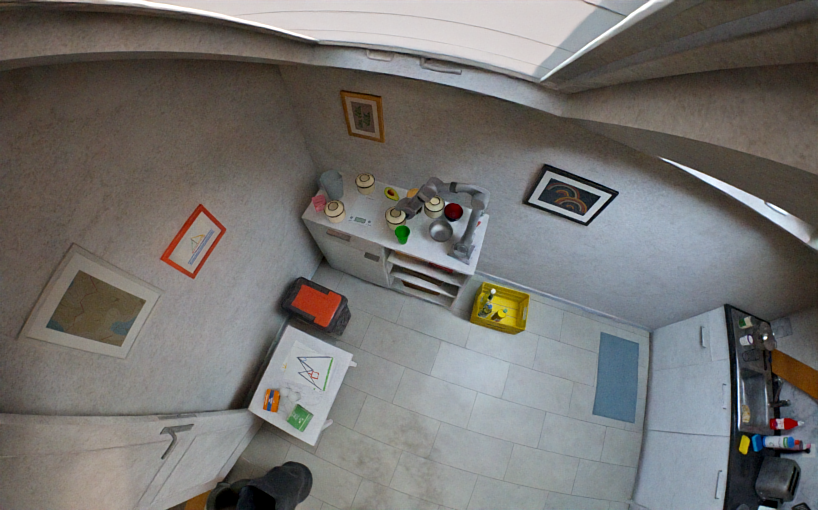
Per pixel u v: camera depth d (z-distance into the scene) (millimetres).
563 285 2004
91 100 477
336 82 1153
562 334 2119
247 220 1362
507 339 2106
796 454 691
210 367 1336
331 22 474
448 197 1627
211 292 1237
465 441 1747
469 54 579
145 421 727
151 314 887
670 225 1100
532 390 1913
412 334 2122
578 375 1954
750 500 712
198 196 1004
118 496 642
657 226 1146
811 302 900
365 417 1821
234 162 1139
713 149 188
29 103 323
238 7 364
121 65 516
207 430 1124
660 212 1071
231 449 1449
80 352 593
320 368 1522
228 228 1241
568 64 369
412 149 1388
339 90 1191
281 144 1416
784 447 718
